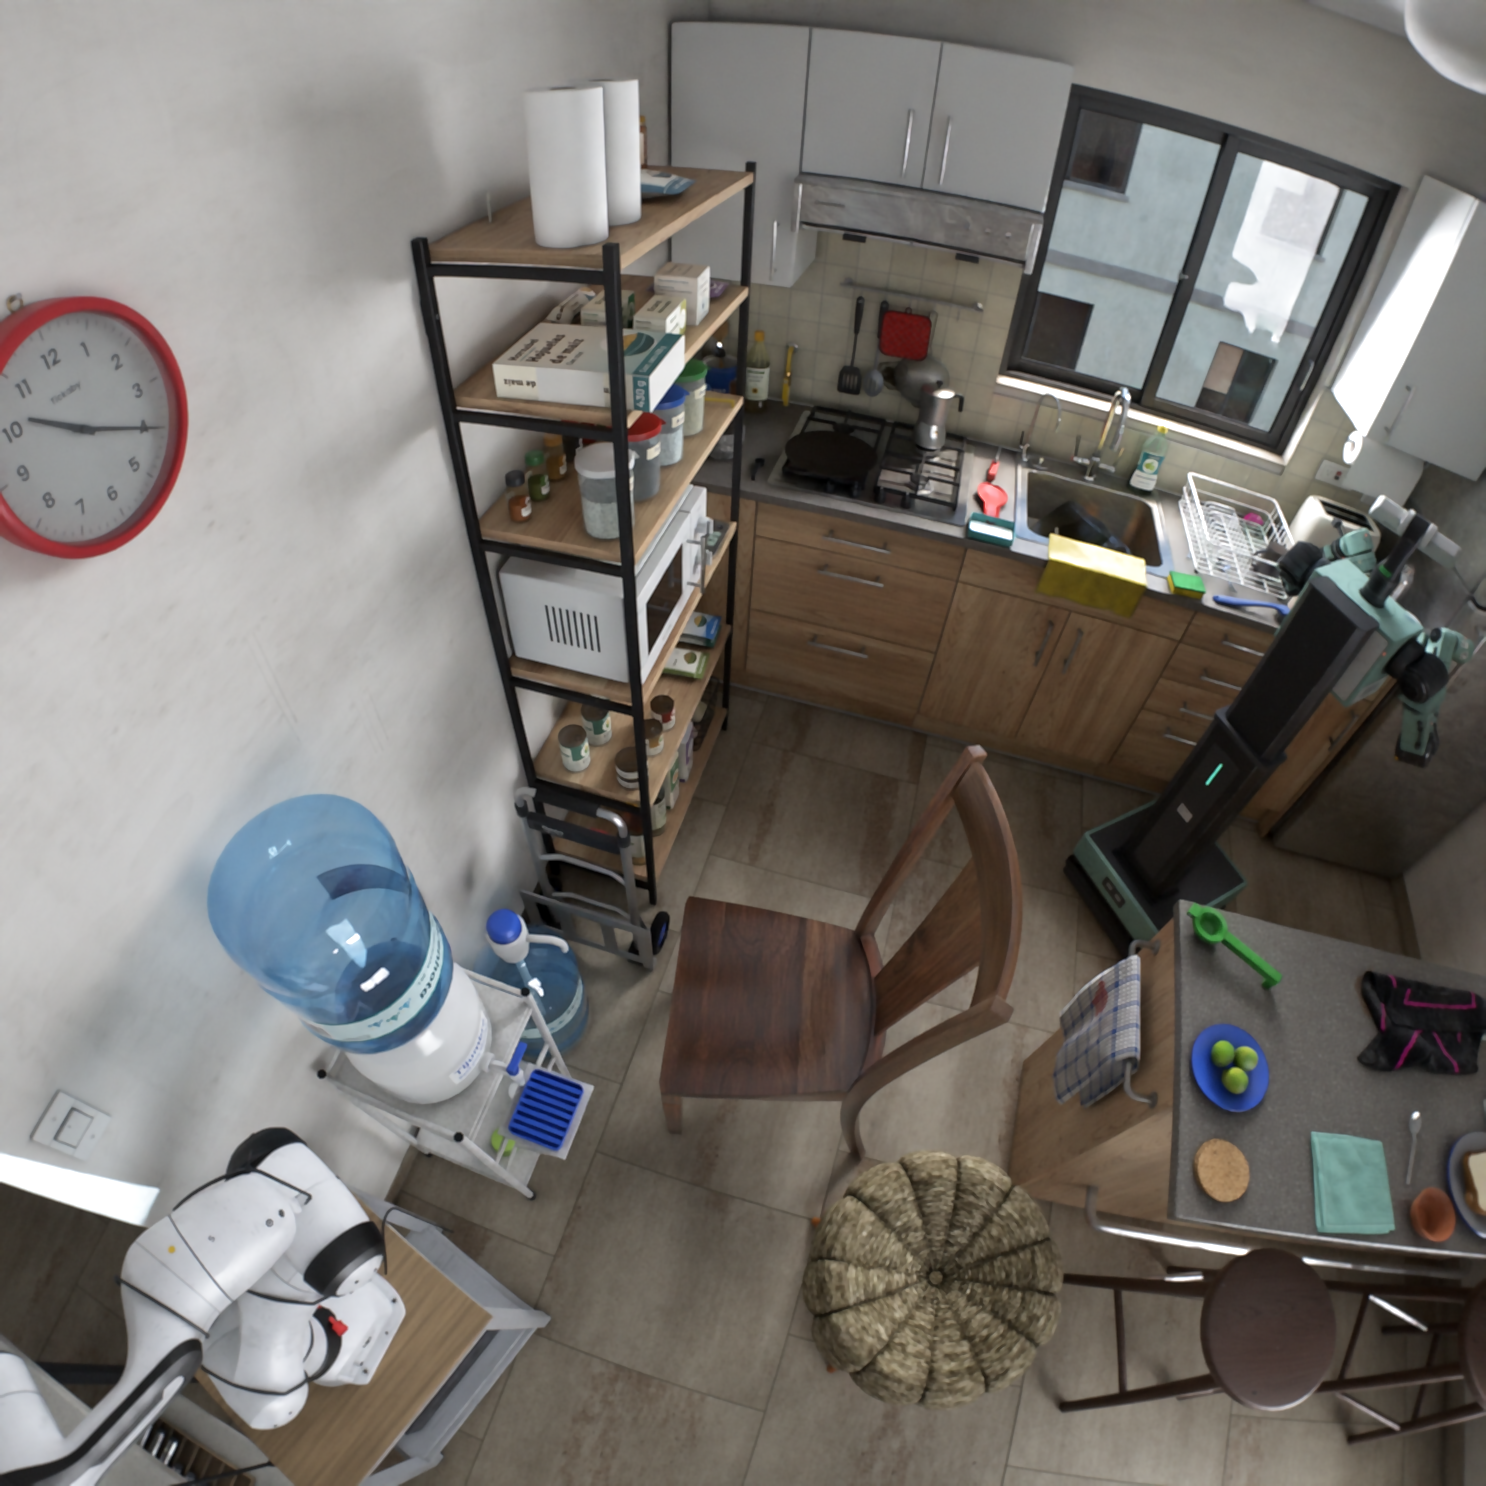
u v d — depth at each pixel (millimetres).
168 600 817
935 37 1588
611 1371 1552
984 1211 1429
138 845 850
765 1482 1394
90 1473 428
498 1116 1824
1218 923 1307
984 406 2352
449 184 1054
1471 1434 1193
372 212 925
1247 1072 1147
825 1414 1495
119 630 756
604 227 1026
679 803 2463
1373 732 2004
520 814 1825
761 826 2561
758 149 1692
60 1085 760
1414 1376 1071
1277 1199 1009
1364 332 1685
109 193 560
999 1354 1240
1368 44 1201
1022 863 2487
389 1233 1199
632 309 1412
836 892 2412
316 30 695
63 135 487
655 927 2182
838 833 2550
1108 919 2242
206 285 720
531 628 1672
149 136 571
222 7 569
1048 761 2736
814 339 2363
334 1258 701
